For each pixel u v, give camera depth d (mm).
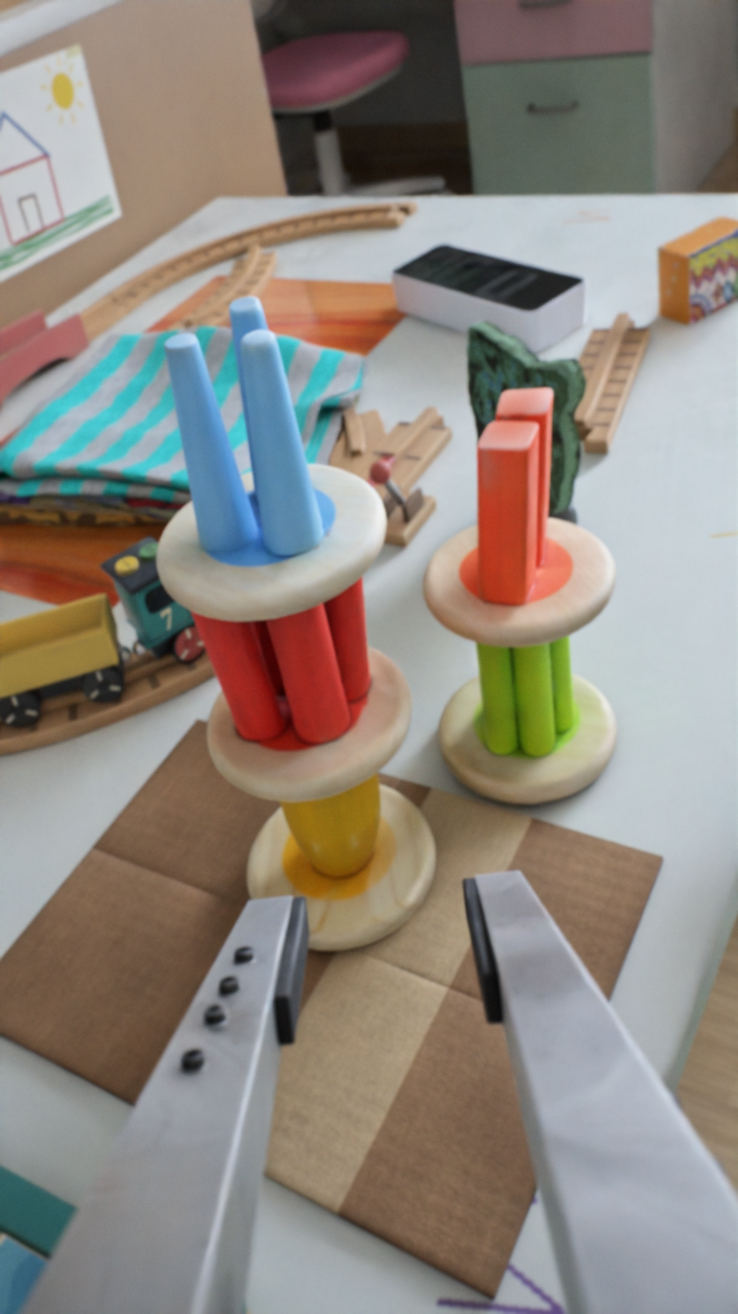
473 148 2484
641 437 691
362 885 449
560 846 459
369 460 719
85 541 730
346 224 1078
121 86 1127
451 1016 410
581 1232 86
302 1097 397
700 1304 77
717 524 608
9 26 1005
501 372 602
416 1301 342
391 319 902
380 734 401
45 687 578
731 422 683
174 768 542
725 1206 87
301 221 1098
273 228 1099
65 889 496
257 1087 119
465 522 659
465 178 2958
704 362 746
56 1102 420
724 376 727
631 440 691
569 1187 92
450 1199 360
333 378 785
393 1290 346
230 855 491
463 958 427
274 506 352
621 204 988
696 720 501
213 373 797
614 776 486
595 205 999
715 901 428
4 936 487
